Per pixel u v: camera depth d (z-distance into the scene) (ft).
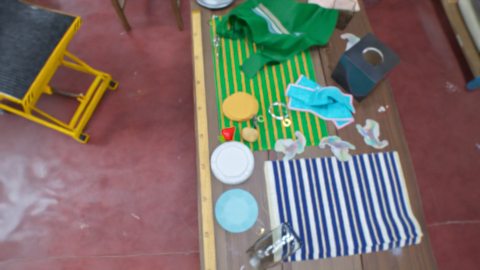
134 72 6.205
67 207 5.242
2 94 3.713
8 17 4.161
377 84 2.959
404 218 2.665
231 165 2.818
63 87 6.115
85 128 5.778
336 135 3.015
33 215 5.188
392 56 2.827
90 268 4.874
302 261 2.605
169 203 5.255
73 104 5.968
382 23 6.595
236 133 3.022
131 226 5.124
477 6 5.825
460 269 4.786
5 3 4.245
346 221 2.704
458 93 5.952
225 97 3.168
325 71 3.275
